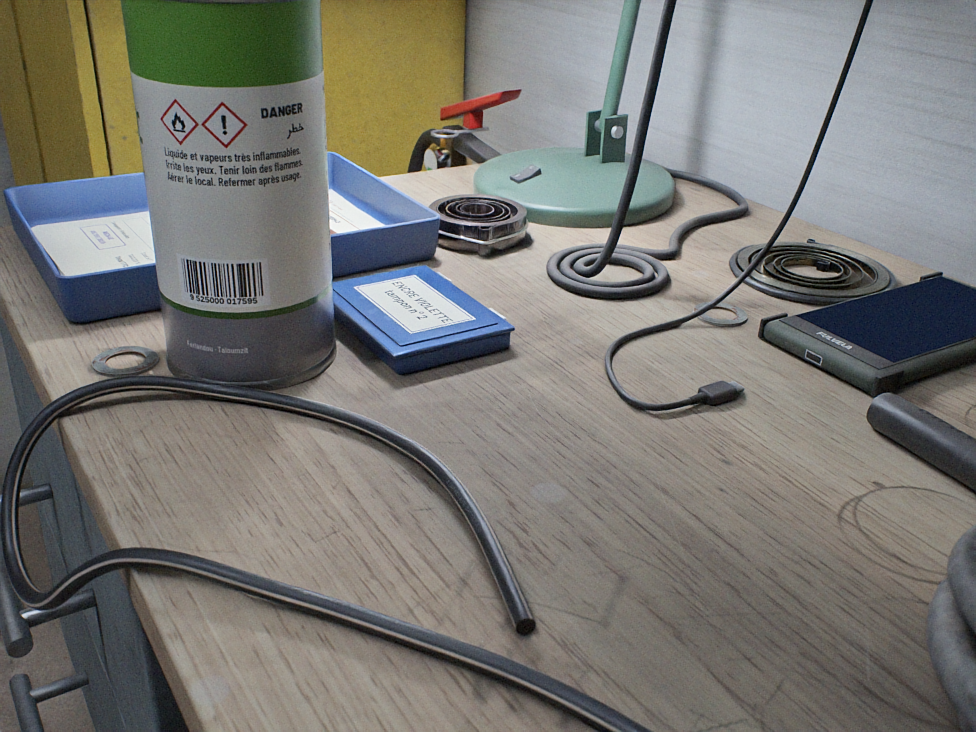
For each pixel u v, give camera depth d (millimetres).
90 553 486
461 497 399
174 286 468
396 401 483
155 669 402
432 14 1076
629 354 539
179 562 354
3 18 1210
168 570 357
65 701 1289
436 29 1086
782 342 546
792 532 400
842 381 520
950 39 634
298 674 321
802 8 723
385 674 323
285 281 467
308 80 441
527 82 1034
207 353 476
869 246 708
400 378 504
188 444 441
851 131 710
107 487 410
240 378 481
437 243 676
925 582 376
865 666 335
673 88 852
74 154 1015
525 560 377
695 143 844
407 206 675
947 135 649
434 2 1072
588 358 532
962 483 438
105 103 935
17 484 449
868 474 441
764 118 774
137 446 438
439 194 779
